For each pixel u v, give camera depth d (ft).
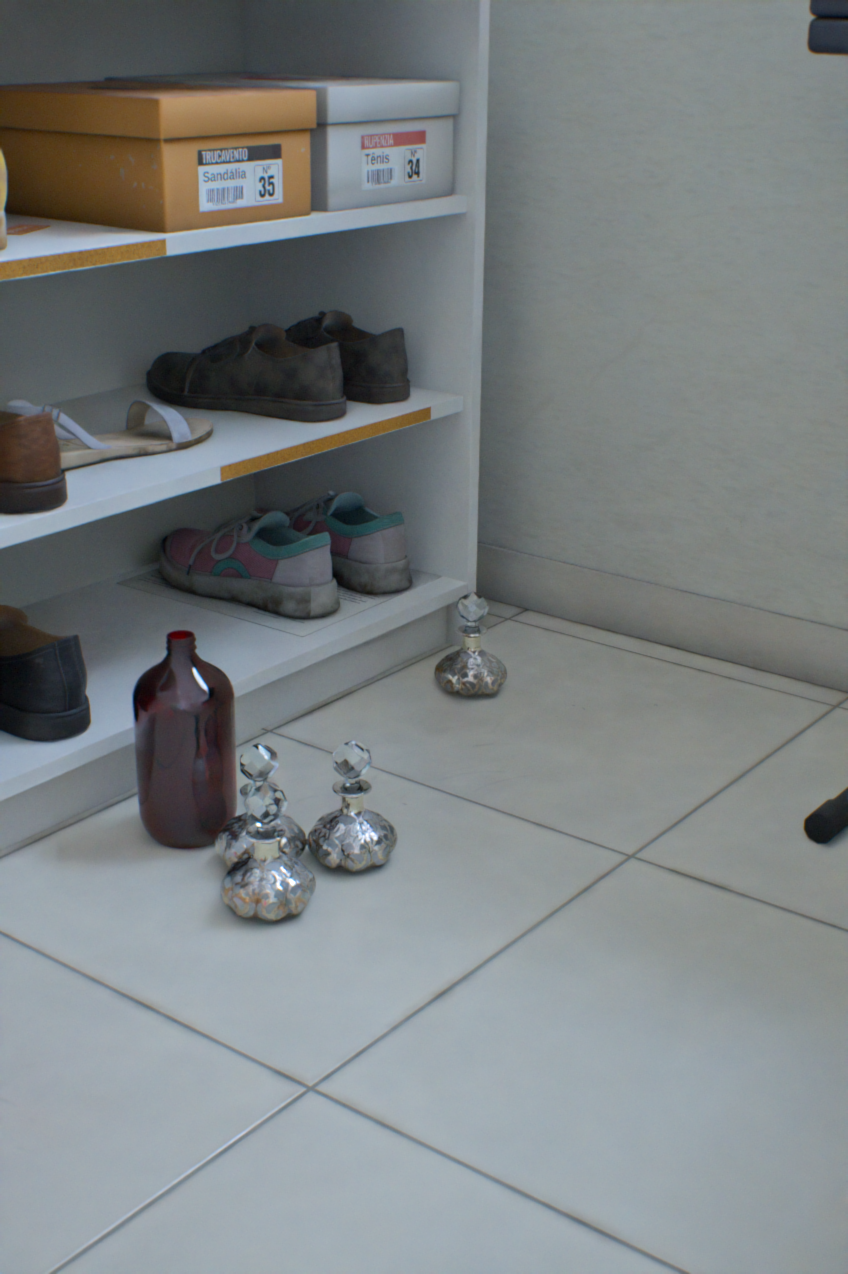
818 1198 3.578
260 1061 4.030
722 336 6.160
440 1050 4.082
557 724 5.942
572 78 6.234
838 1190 3.603
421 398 6.231
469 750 5.728
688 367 6.284
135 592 6.377
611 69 6.125
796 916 4.701
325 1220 3.501
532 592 7.010
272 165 5.213
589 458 6.675
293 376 5.816
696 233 6.105
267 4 6.324
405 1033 4.148
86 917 4.654
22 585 6.194
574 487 6.760
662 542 6.577
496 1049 4.088
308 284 6.596
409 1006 4.260
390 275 6.333
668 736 5.854
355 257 6.412
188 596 6.327
